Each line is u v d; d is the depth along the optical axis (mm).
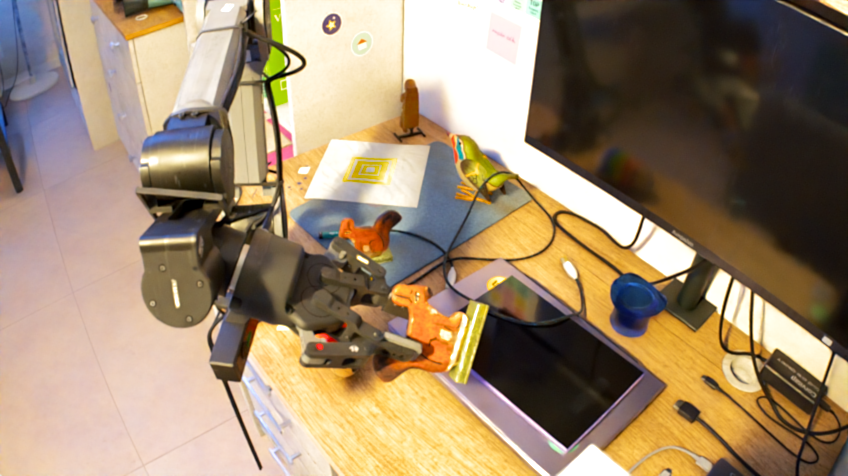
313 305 494
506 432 672
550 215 1024
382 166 1109
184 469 1360
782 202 533
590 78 677
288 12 1004
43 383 1499
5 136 2190
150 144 426
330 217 990
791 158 506
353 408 713
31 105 2913
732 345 805
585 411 685
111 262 1931
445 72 1163
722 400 728
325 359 475
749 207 570
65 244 1989
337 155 1139
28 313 1706
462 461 663
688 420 702
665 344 807
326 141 1236
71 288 1817
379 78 1238
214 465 1382
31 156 2473
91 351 1619
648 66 604
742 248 596
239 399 1549
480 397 710
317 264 524
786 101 487
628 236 959
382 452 668
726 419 703
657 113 622
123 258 1951
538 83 748
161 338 1689
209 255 428
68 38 2112
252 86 695
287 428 1099
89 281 1850
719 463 636
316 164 1116
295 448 1135
